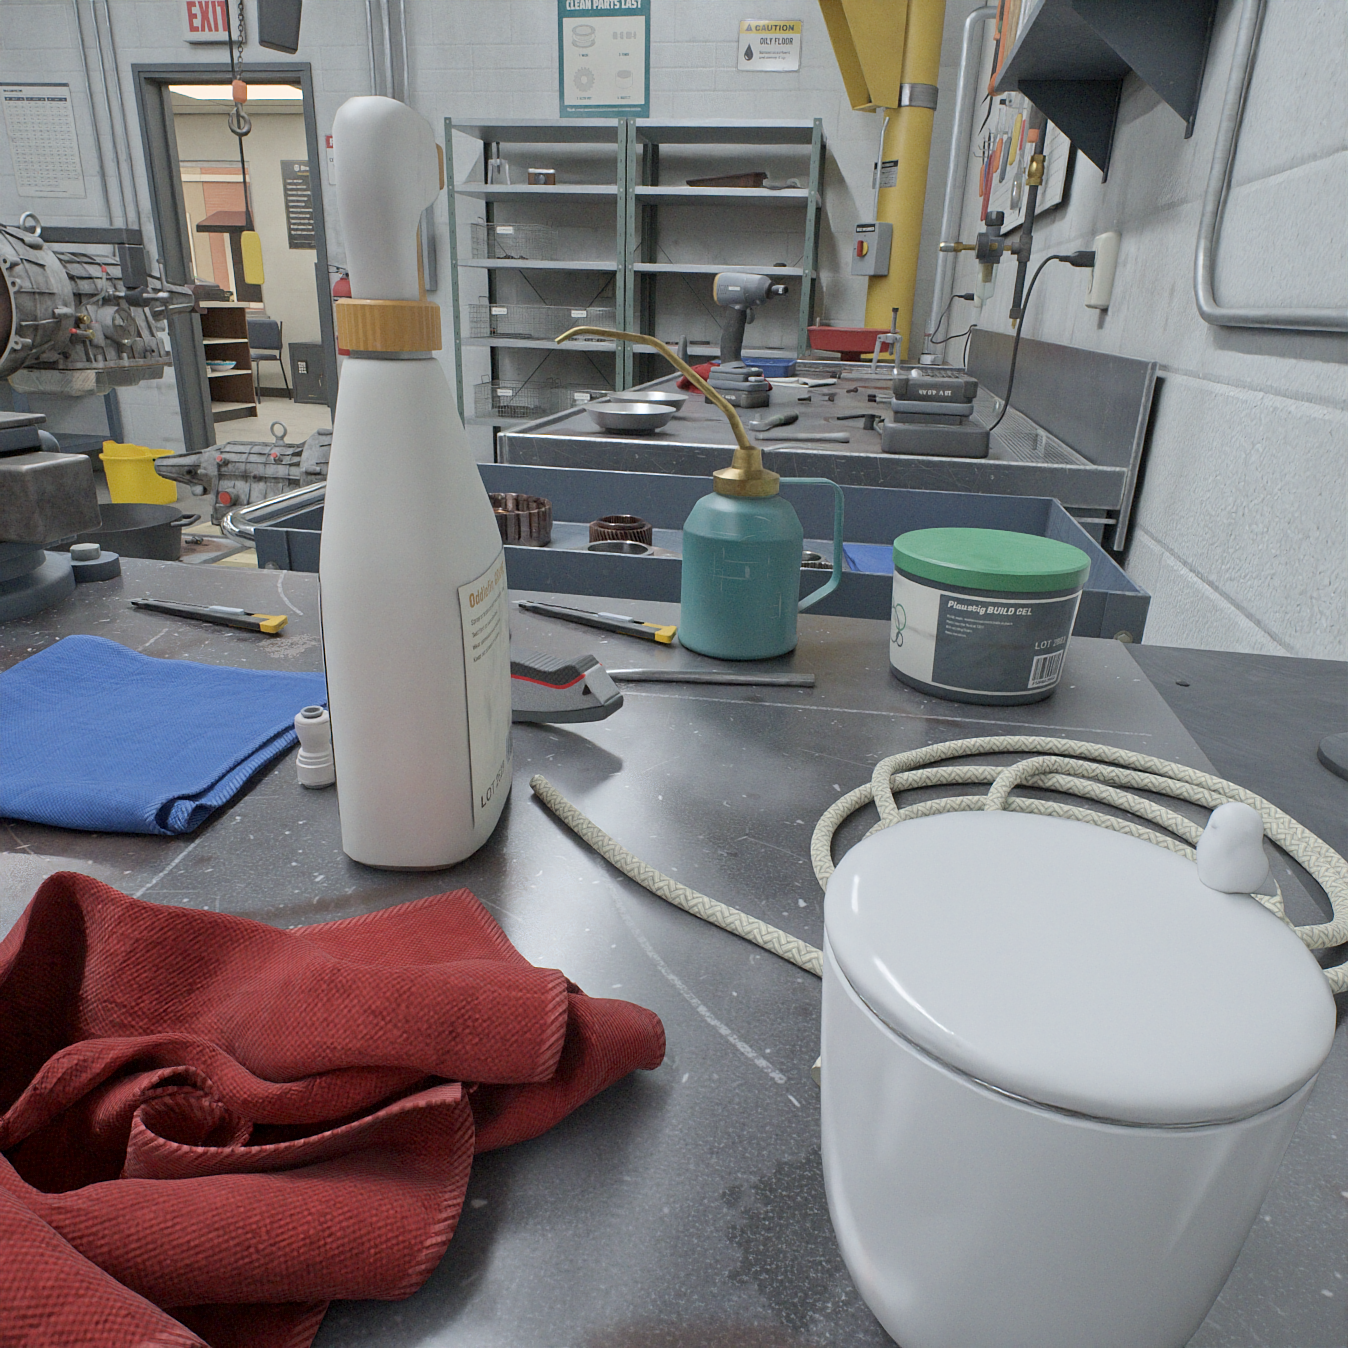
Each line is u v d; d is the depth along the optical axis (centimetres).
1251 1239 24.3
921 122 428.5
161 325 284.1
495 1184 25.2
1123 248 155.7
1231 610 99.0
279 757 47.7
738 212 490.2
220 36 501.3
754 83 469.6
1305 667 65.7
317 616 68.4
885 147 436.7
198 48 510.7
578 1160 26.0
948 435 141.9
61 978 26.9
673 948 34.6
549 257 483.8
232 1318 21.5
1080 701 57.8
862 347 375.3
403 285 32.8
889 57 415.3
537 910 36.5
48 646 61.2
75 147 539.7
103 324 253.1
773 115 472.8
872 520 120.1
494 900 37.0
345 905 36.4
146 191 541.2
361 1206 21.6
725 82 471.7
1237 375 103.0
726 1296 22.5
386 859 37.9
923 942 17.5
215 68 511.2
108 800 40.2
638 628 65.5
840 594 81.4
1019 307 229.1
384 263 32.2
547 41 479.7
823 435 155.9
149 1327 17.2
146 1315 17.4
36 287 225.5
